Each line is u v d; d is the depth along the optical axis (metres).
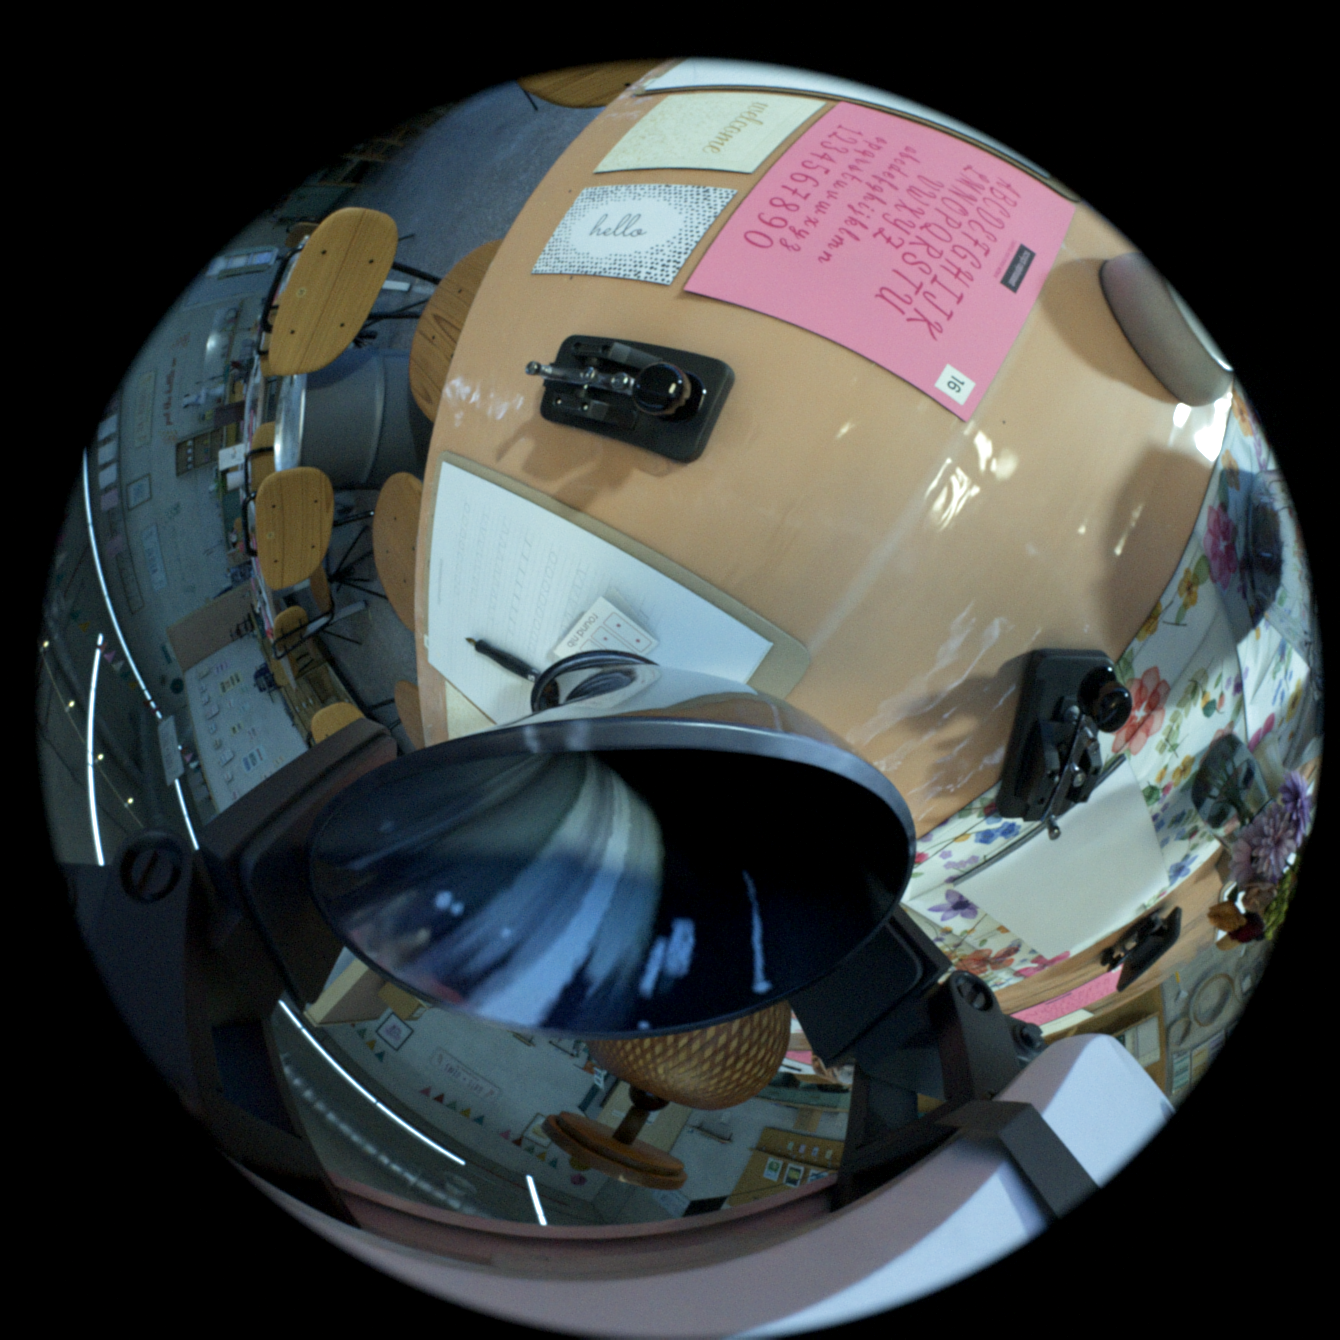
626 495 0.196
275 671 1.682
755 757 0.114
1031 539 0.114
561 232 0.098
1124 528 0.078
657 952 0.054
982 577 0.137
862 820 0.060
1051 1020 0.246
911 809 0.214
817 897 0.059
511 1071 3.182
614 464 0.188
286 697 2.372
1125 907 0.133
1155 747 0.101
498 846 0.058
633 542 0.206
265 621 1.368
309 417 0.366
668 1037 0.220
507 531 0.236
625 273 0.115
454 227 0.439
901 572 0.156
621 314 0.134
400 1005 1.592
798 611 0.190
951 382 0.096
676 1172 0.137
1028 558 0.119
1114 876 0.137
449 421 0.212
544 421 0.188
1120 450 0.058
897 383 0.110
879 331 0.097
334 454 0.499
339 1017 1.181
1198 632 0.058
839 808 0.070
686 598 0.207
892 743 0.200
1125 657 0.102
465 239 0.496
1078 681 0.119
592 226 0.094
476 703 0.358
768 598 0.193
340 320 0.226
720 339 0.129
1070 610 0.116
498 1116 2.505
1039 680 0.132
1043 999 0.235
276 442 0.459
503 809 0.062
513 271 0.124
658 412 0.119
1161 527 0.059
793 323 0.111
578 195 0.074
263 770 2.185
